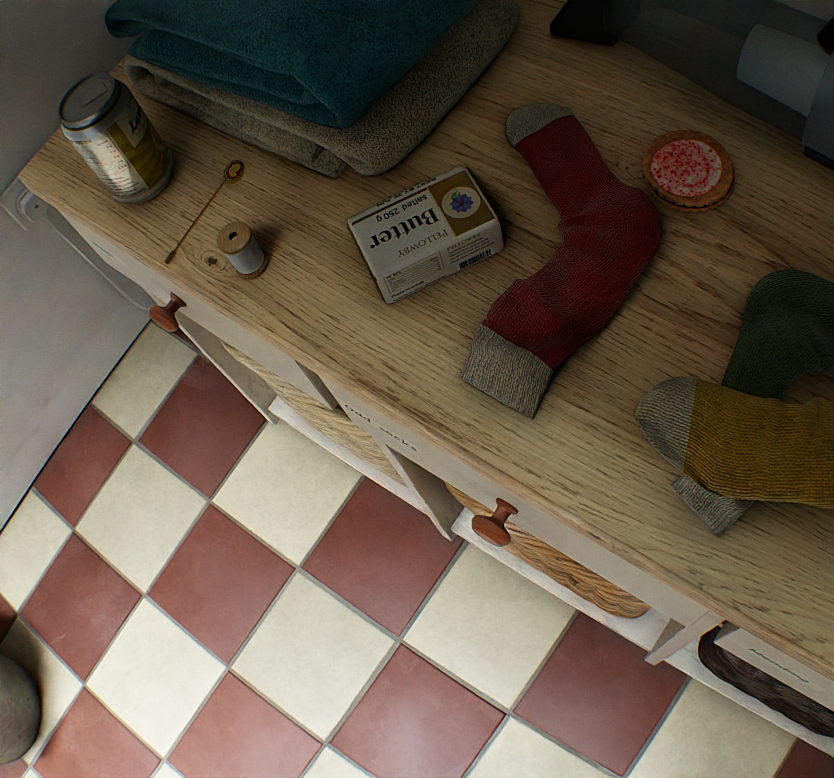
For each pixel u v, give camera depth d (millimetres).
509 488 554
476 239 577
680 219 594
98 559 1368
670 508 512
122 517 1393
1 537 1420
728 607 480
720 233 584
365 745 1172
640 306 572
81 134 593
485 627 1217
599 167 609
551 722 1141
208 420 1439
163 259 663
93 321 1414
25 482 1437
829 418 467
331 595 1279
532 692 1165
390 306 606
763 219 582
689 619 595
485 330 563
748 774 1051
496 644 1204
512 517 668
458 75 657
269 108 645
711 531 501
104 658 1292
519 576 1240
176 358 1503
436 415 566
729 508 487
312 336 607
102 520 1397
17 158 1092
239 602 1297
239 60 610
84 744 1233
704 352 550
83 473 1442
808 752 1045
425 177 648
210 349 1146
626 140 631
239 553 1331
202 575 1325
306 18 559
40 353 1330
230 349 1065
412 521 1304
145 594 1331
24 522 1424
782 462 470
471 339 584
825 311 528
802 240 570
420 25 578
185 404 1460
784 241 572
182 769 1195
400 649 1225
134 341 1561
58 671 1295
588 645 1179
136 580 1341
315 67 552
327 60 553
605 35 642
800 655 462
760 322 531
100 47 1118
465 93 666
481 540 1214
